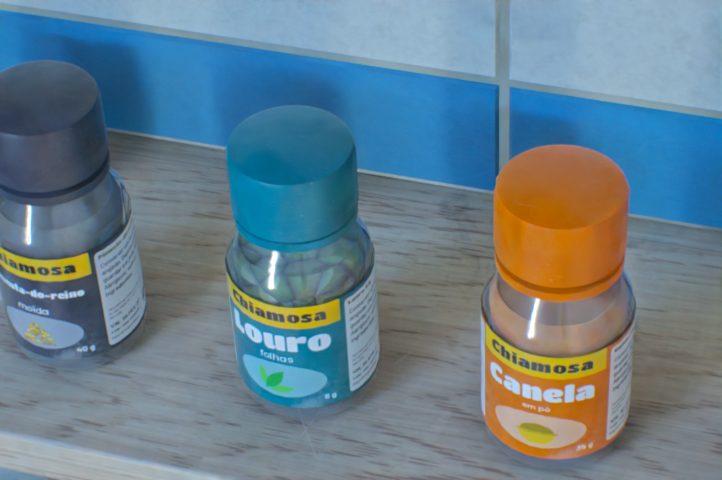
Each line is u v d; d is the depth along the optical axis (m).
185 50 0.711
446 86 0.687
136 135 0.747
